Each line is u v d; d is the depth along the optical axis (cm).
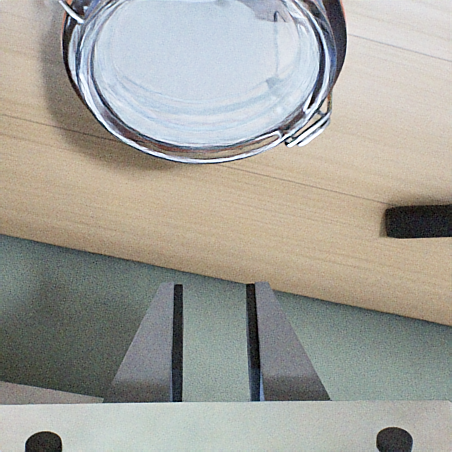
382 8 53.1
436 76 55.9
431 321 68.8
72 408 21.8
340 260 64.7
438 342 68.6
